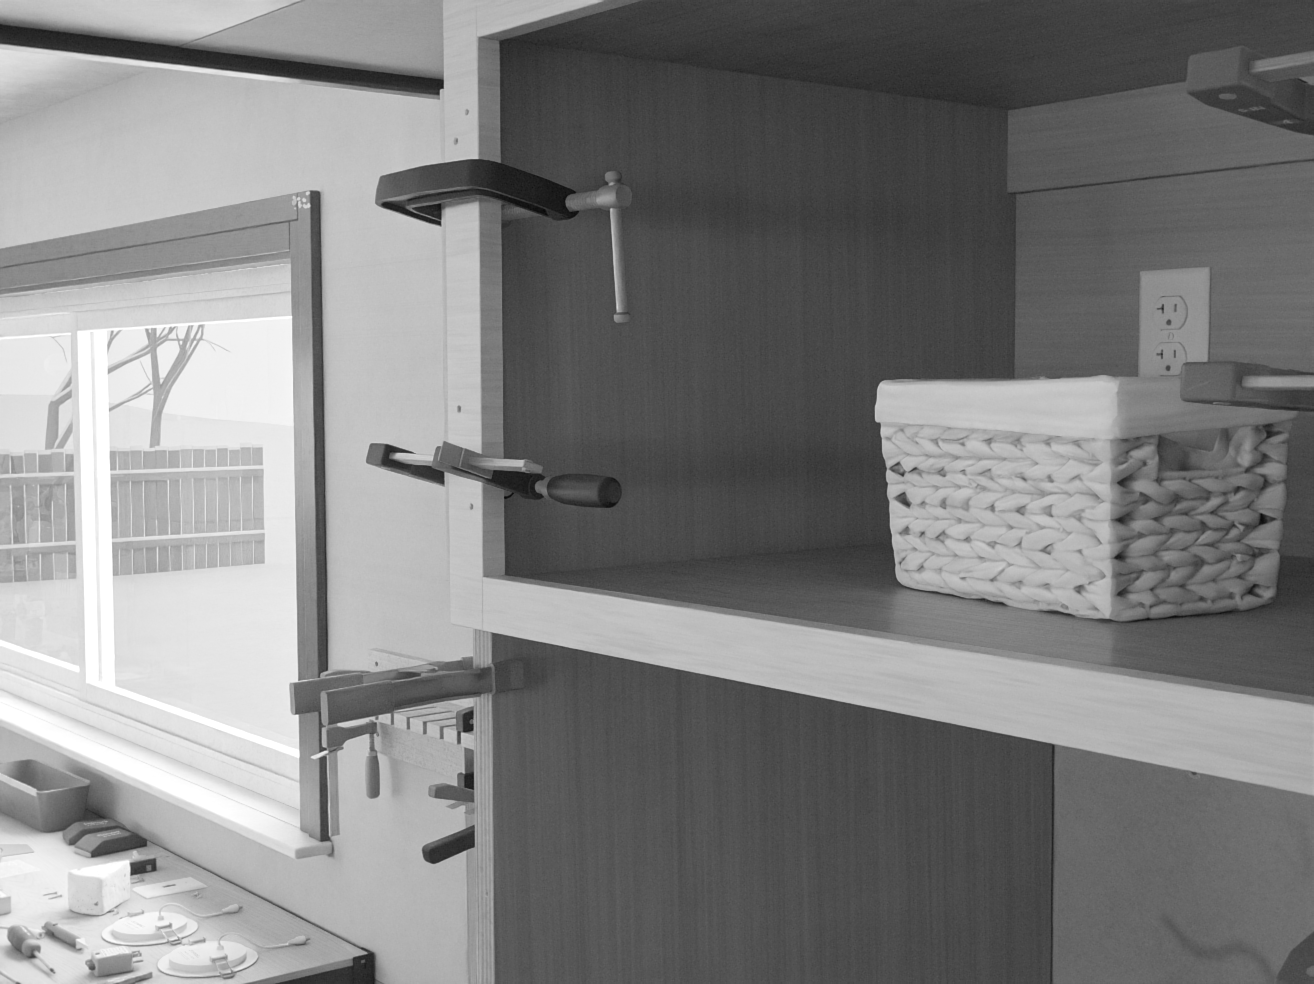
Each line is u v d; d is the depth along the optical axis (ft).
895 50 4.340
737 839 4.762
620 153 4.406
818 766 4.939
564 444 4.342
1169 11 3.905
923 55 4.409
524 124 4.223
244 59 5.398
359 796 9.232
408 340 8.637
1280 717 2.498
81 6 4.704
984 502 3.650
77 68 10.897
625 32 4.103
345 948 9.242
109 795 12.029
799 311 4.810
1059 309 5.229
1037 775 5.538
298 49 5.307
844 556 4.694
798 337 4.813
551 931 4.389
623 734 4.501
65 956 9.145
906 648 3.065
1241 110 2.370
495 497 4.145
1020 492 3.560
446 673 4.126
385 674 4.174
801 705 4.887
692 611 3.525
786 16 3.932
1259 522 3.561
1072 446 3.398
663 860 4.604
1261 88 2.282
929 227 5.113
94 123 11.716
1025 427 3.492
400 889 8.932
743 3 3.796
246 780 10.728
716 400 4.641
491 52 4.079
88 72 11.035
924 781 5.214
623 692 4.494
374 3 4.671
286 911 9.898
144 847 11.286
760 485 4.752
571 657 4.387
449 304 4.196
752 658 3.387
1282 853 4.971
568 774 4.398
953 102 5.150
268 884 10.135
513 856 4.307
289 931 9.535
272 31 5.037
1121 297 5.054
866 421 4.992
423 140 8.444
